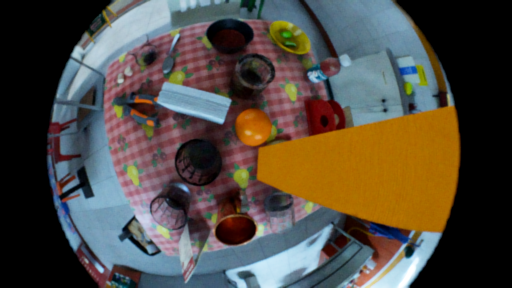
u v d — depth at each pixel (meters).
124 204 0.790
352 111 0.994
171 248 0.280
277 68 0.303
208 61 0.254
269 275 1.456
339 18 0.728
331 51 1.196
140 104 0.220
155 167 0.252
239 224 0.289
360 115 0.914
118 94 0.189
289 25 0.264
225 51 0.235
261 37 0.277
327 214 1.528
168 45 0.212
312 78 0.300
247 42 0.240
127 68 0.169
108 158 0.701
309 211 0.399
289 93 0.321
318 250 1.682
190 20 0.408
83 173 0.518
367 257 0.712
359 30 0.623
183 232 0.272
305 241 1.497
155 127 0.242
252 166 0.318
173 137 0.258
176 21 0.360
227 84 0.276
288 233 1.361
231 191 0.312
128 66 0.183
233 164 0.305
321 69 0.253
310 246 1.569
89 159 0.577
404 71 0.342
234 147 0.301
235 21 0.209
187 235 0.242
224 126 0.288
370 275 0.805
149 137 0.240
